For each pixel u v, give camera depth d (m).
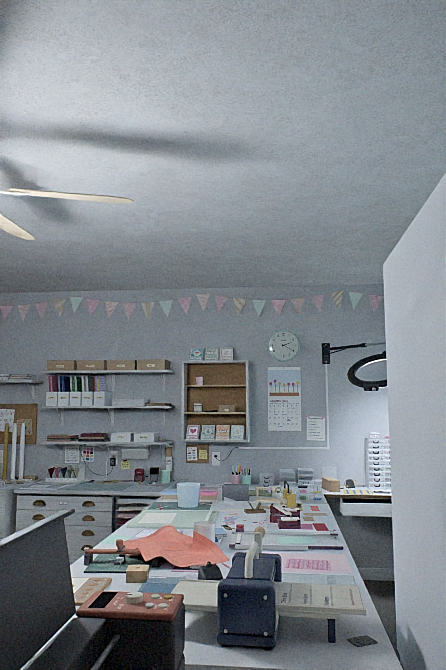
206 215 3.020
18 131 2.087
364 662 1.092
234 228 3.244
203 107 1.918
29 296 5.100
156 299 4.961
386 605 3.907
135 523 2.314
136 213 2.987
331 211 2.958
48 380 4.753
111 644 0.910
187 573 1.665
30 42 1.573
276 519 2.369
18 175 2.489
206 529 1.886
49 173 2.468
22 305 5.088
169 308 4.926
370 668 1.067
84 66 1.685
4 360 5.053
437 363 0.981
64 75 1.731
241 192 2.691
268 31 1.527
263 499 2.903
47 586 0.874
